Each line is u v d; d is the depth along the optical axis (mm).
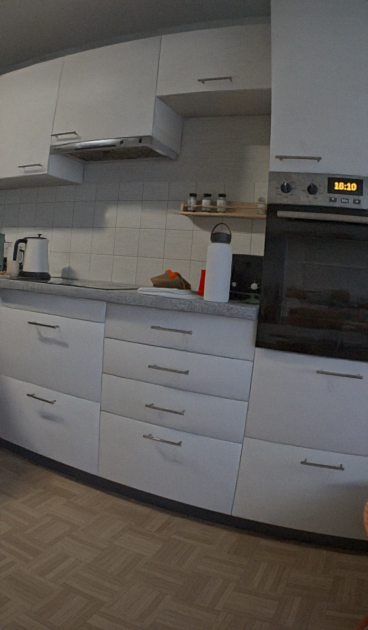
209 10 1952
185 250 2177
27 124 2208
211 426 1531
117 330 1687
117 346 1690
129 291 1724
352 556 1316
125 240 2324
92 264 2421
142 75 1889
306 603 1074
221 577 1239
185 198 2167
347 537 1370
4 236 2499
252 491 1466
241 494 1485
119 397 1695
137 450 1669
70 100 2075
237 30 1675
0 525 1408
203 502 1552
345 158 1295
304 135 1350
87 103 2028
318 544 1420
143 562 1309
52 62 2132
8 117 2277
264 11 1885
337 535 1323
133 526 1544
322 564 1286
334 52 1276
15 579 1111
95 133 2009
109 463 1730
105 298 1661
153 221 2249
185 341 1566
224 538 1490
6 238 2717
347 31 1244
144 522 1581
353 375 1278
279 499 1422
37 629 902
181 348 1573
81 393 1776
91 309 1737
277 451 1426
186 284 1904
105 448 1735
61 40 2370
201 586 1188
